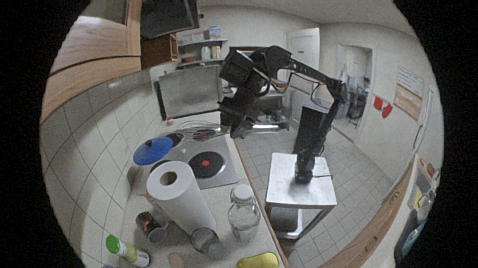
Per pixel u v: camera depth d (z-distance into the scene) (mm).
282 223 924
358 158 1781
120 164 439
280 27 1998
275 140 2400
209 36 1859
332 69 2278
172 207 207
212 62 2140
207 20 1671
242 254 292
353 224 889
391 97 1052
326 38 2052
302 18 1908
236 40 2014
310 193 614
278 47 258
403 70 596
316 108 1459
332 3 862
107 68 107
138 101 687
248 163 1931
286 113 2933
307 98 2128
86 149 223
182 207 219
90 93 238
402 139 928
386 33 571
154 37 542
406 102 736
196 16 411
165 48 633
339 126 2803
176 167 262
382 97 1254
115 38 99
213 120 1062
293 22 1956
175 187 217
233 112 306
